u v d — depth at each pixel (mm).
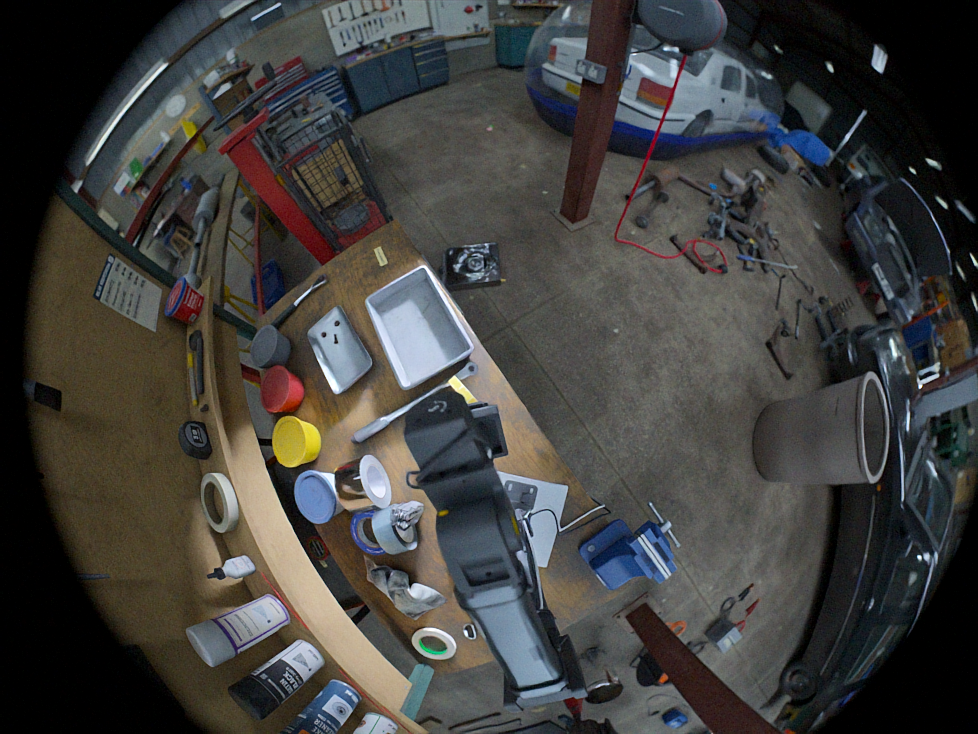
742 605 946
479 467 236
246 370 773
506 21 2280
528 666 148
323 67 1612
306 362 694
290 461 535
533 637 160
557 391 1466
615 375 1486
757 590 967
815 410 861
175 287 333
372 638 987
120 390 145
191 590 114
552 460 614
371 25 1533
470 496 228
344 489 476
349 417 647
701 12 234
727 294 1647
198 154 1410
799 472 899
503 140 2182
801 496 1155
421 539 556
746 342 1533
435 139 2234
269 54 1054
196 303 381
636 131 1721
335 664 200
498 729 693
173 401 289
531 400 1454
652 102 1530
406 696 279
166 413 258
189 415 325
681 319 1585
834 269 1818
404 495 590
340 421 643
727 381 1455
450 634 468
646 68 1296
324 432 633
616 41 584
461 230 1807
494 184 1957
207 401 338
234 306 947
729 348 1521
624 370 1493
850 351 997
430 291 747
